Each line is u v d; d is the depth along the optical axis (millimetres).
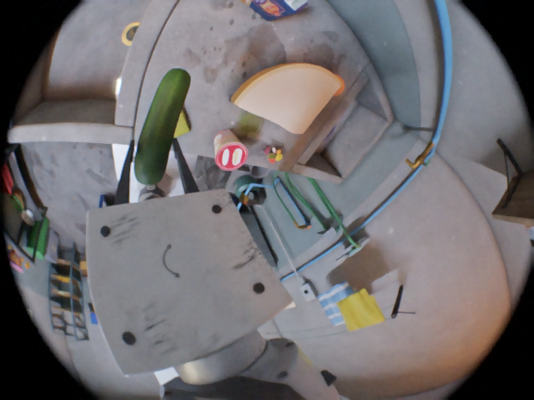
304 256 1223
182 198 86
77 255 1025
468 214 341
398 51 205
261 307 63
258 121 432
